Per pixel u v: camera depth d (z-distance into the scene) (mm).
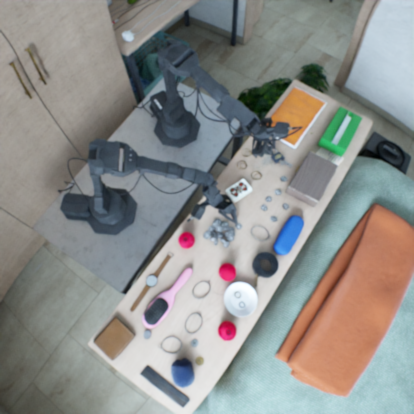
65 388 1501
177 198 1225
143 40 1505
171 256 1033
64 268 1789
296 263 1355
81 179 1270
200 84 948
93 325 1658
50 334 1635
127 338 918
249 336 1260
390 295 1075
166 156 1305
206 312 960
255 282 989
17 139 1210
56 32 1038
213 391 1097
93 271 1116
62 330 1646
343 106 1271
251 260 1022
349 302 1096
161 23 1542
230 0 2162
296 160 1171
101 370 1561
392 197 1286
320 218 1480
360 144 1194
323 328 1054
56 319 1671
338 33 2582
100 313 1684
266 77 2339
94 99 1487
